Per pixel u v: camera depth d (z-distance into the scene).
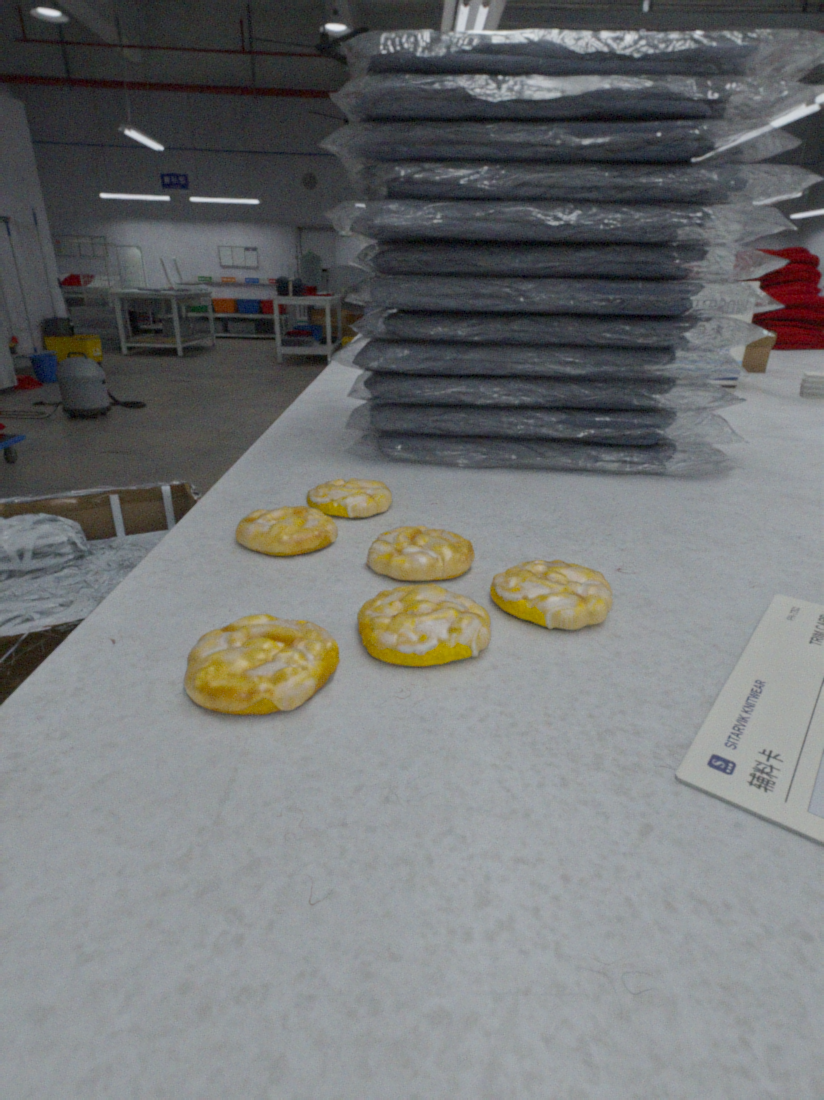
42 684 0.308
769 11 9.929
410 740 0.276
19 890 0.207
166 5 10.039
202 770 0.257
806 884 0.215
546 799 0.246
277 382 7.177
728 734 0.281
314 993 0.179
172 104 11.023
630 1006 0.177
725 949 0.193
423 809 0.240
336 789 0.248
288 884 0.210
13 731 0.277
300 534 0.451
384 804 0.242
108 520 1.174
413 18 10.144
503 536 0.500
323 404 1.011
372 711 0.293
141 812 0.236
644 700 0.306
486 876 0.214
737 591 0.418
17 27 10.127
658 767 0.264
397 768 0.260
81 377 4.952
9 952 0.188
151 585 0.408
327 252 11.939
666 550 0.481
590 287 0.600
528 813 0.239
